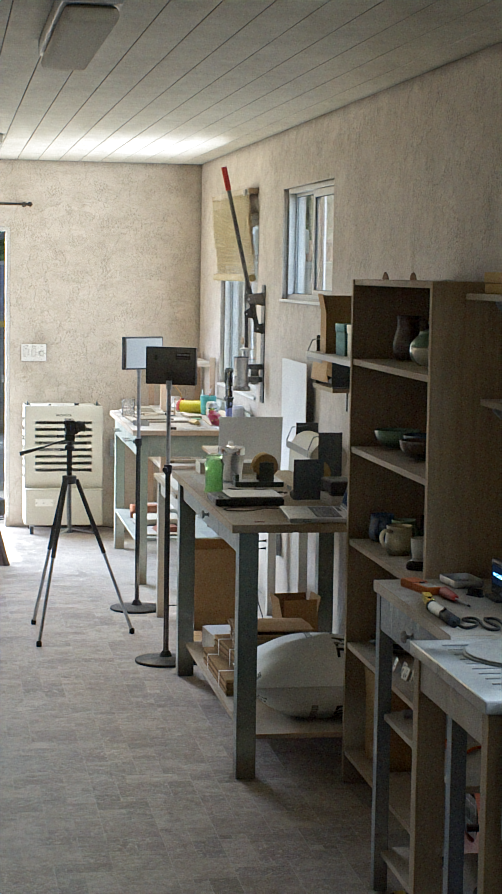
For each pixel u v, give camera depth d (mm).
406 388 6176
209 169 11988
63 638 8658
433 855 4299
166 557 8134
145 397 12441
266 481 7316
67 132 9674
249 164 10398
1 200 12147
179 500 7822
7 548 11416
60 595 9799
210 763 6497
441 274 6354
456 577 5134
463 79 6083
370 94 7369
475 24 5272
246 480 7344
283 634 7084
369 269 7439
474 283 5133
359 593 6221
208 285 12035
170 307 12408
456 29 5386
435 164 6432
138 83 7087
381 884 5184
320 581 7955
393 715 5116
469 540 5206
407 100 6824
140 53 6107
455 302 5129
